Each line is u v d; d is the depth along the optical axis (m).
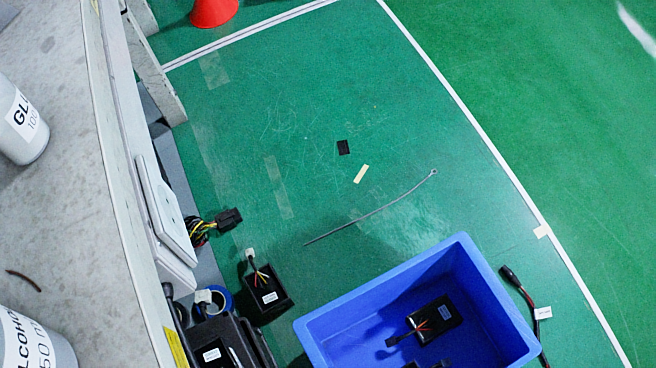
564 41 2.022
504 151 1.799
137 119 0.509
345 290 0.808
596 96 1.874
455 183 0.876
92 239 0.320
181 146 0.972
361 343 0.757
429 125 0.937
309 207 0.883
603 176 1.708
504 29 2.078
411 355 0.740
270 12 1.123
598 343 0.714
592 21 2.069
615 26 2.047
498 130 1.843
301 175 0.914
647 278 1.508
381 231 0.849
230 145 0.960
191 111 1.010
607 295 1.504
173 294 0.413
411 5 2.190
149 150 0.508
